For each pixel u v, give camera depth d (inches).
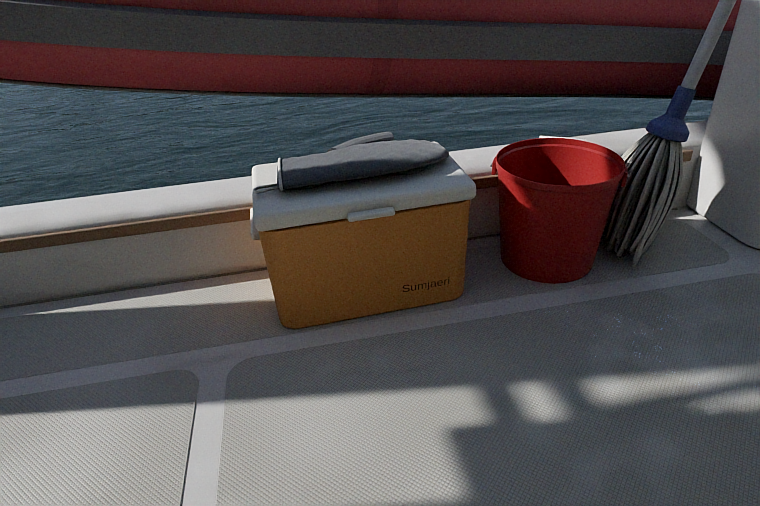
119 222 36.25
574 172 38.73
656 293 35.05
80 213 36.45
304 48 39.33
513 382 29.08
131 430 27.63
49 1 35.08
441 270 33.77
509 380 29.22
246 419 27.87
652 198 35.86
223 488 24.48
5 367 32.24
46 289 37.76
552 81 47.41
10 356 33.08
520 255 36.36
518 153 38.38
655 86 50.35
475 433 26.36
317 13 38.57
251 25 37.67
